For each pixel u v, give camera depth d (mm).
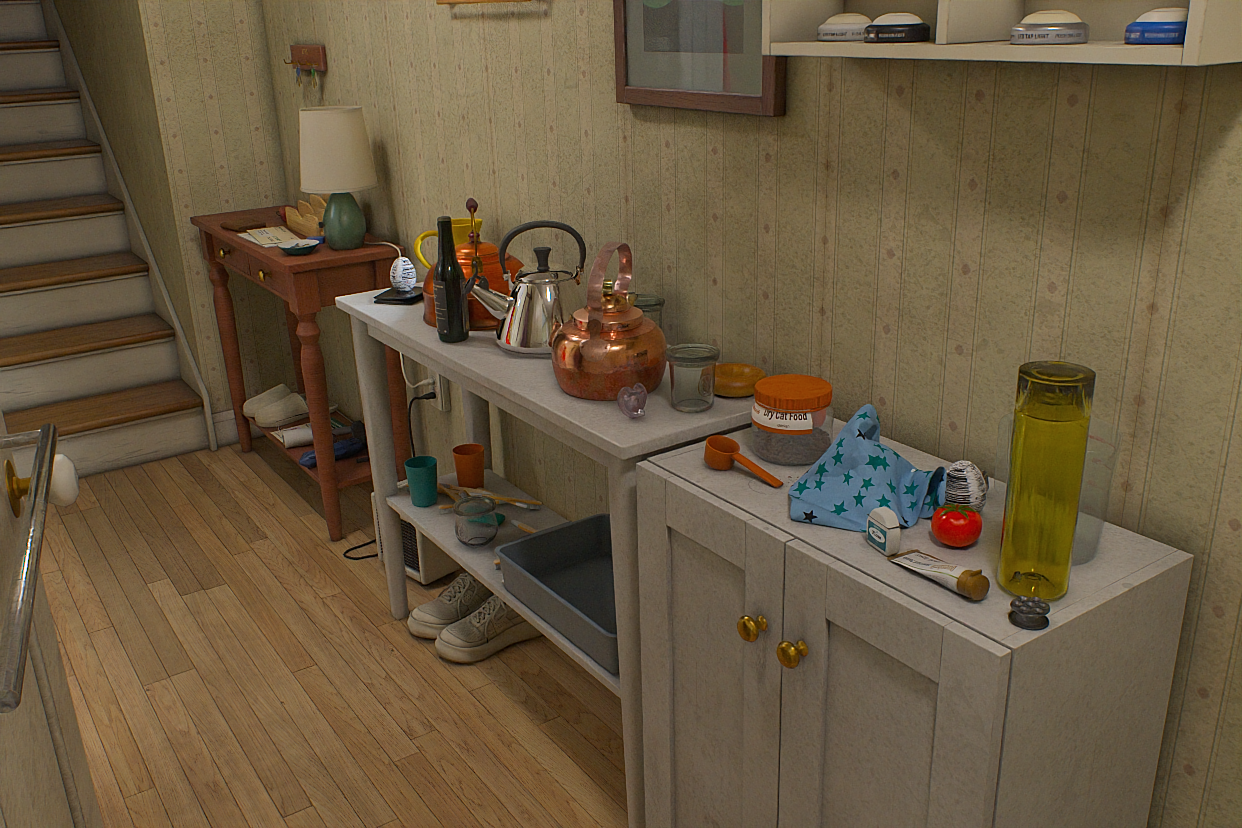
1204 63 1003
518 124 2314
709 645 1510
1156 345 1241
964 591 1157
